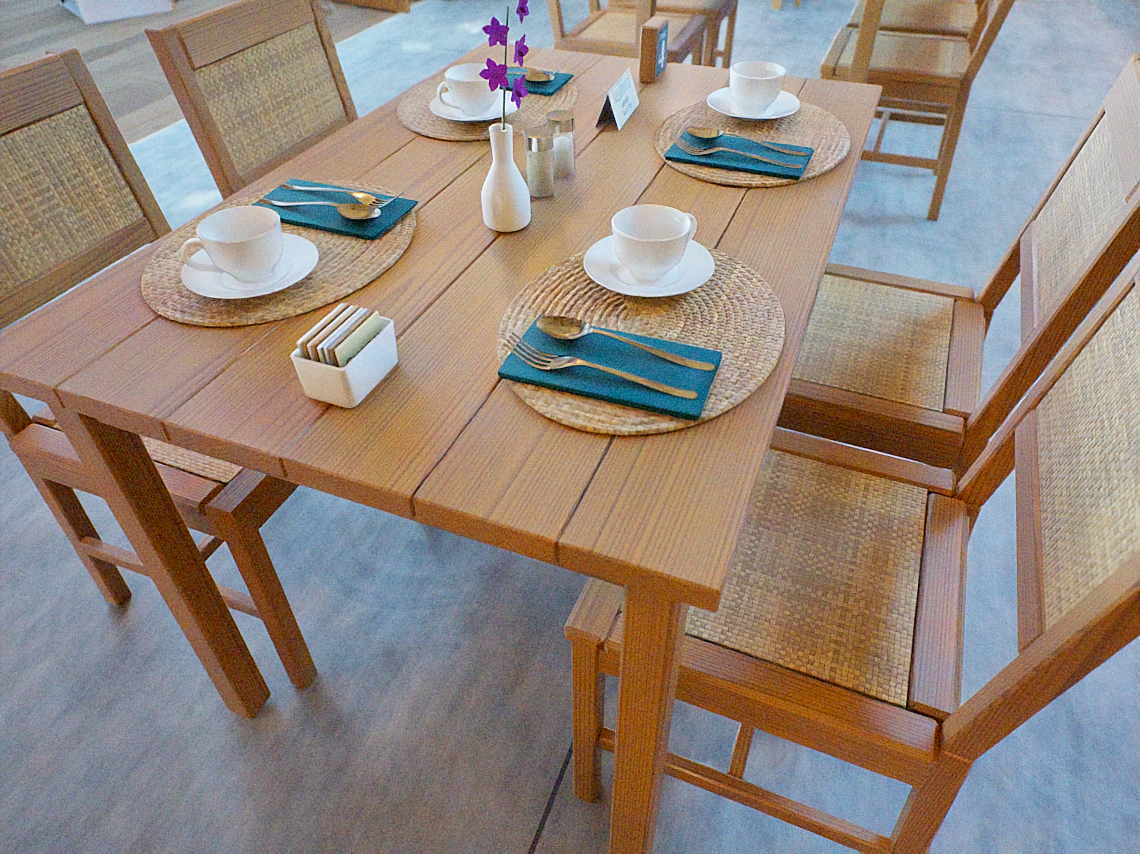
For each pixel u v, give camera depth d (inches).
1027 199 107.65
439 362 31.21
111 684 53.38
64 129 46.97
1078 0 184.90
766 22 174.80
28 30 171.82
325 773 48.65
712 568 23.37
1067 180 47.72
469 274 36.34
